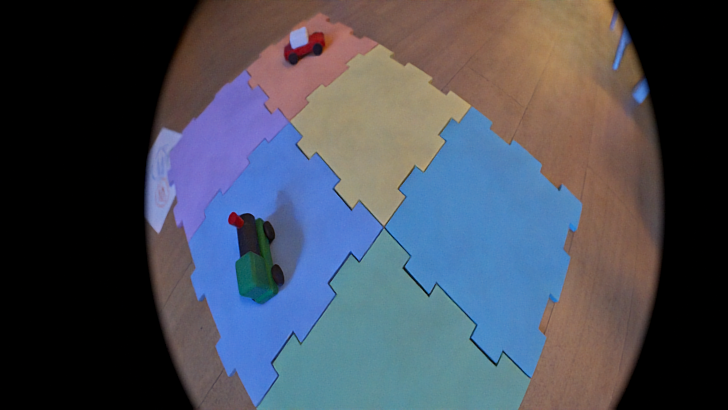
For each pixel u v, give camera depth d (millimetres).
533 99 447
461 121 393
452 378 239
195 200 319
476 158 362
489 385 235
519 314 267
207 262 278
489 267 292
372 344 252
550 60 524
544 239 308
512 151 371
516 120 416
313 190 331
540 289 279
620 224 332
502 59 500
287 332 252
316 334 253
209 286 264
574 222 320
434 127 385
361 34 522
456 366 244
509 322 263
